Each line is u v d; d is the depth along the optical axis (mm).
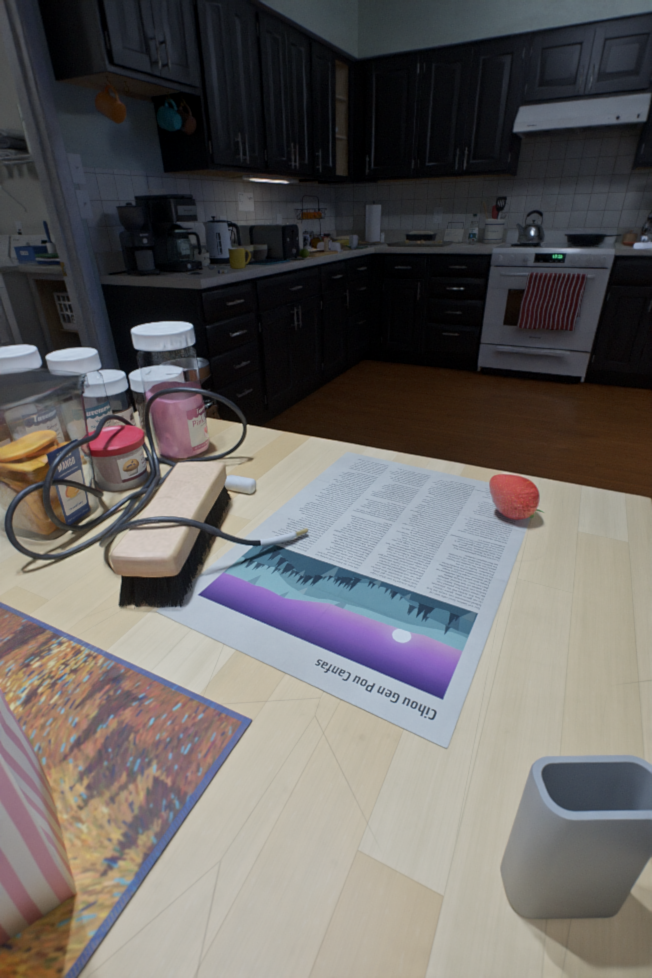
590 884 178
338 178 3771
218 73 2443
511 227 3901
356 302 3767
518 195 3788
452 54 3338
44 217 3610
